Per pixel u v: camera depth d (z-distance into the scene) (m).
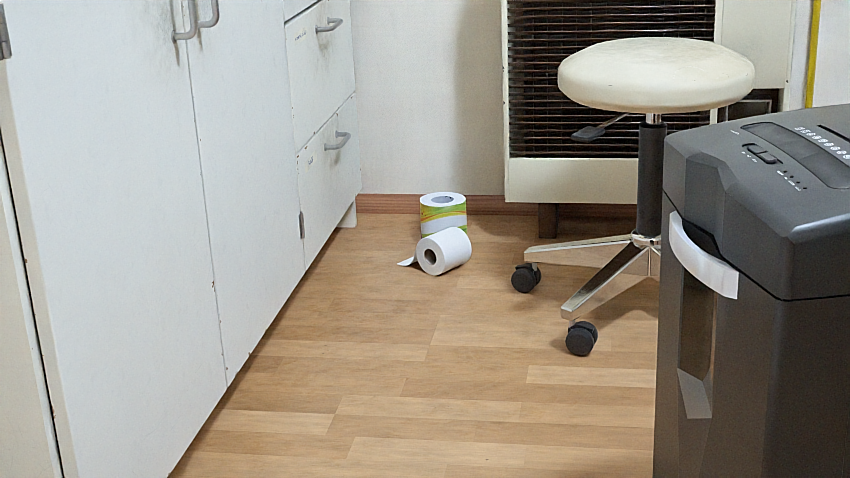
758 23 2.205
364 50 2.572
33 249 1.122
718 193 1.185
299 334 2.078
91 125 1.230
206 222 1.587
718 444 1.227
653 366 1.901
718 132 1.305
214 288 1.624
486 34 2.514
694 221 1.254
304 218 2.096
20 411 1.178
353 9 2.541
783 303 1.060
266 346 2.036
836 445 1.123
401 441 1.707
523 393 1.832
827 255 1.044
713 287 1.165
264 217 1.853
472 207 2.652
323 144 2.225
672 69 1.823
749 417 1.147
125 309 1.326
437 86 2.575
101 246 1.260
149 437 1.402
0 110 1.072
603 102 1.846
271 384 1.897
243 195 1.745
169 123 1.447
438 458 1.657
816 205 1.066
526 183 2.400
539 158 2.379
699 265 1.186
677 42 1.986
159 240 1.422
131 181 1.336
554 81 2.361
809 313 1.065
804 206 1.068
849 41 2.396
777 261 1.052
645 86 1.806
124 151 1.315
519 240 2.485
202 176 1.572
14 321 1.139
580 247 2.122
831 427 1.114
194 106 1.536
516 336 2.031
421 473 1.621
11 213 1.107
